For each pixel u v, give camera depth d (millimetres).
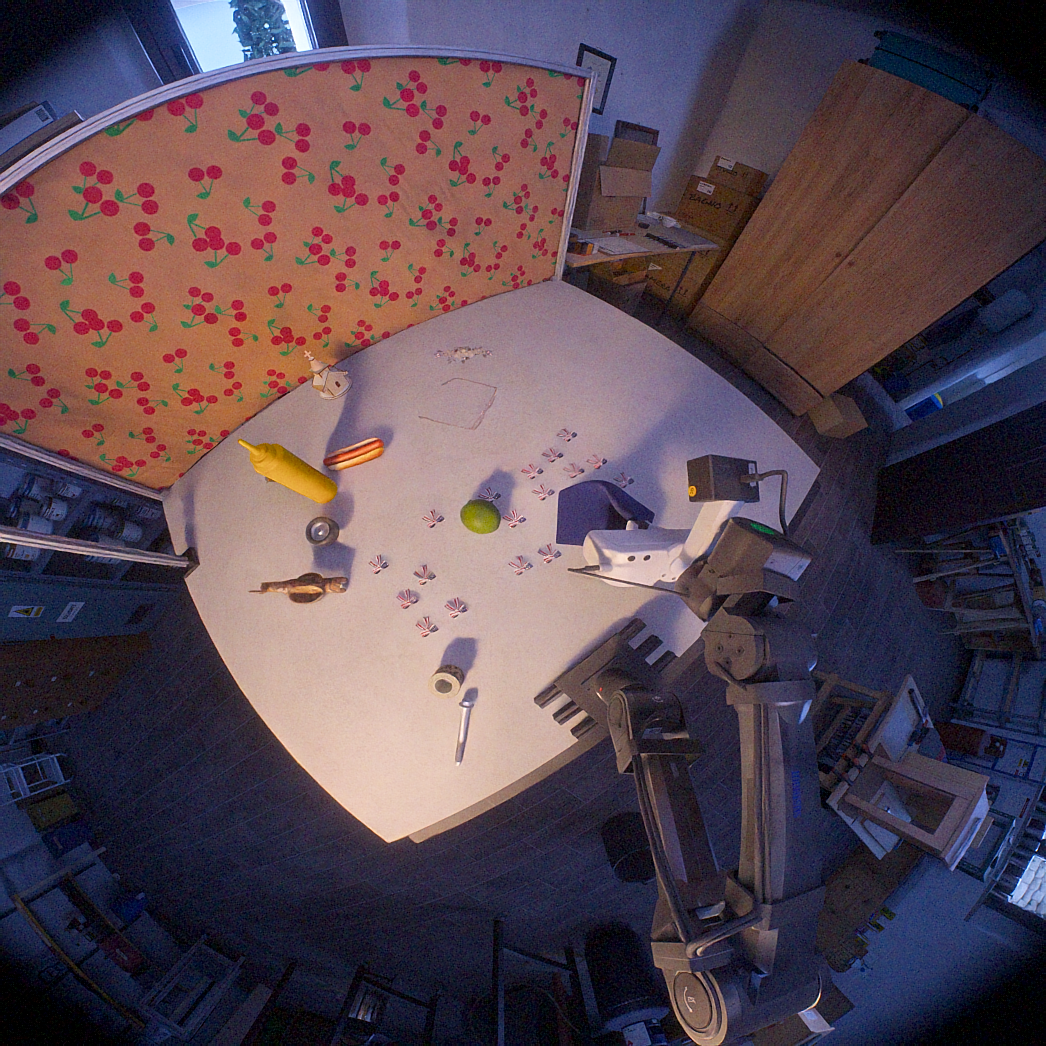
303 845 735
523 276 677
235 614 425
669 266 1486
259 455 318
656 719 253
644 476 536
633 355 638
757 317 1270
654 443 559
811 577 1265
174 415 390
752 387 1653
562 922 632
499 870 777
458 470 523
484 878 754
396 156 226
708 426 583
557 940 567
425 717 400
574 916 650
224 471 508
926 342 1520
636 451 551
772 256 892
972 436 742
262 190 175
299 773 888
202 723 898
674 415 585
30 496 340
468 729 397
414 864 764
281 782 857
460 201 372
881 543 1259
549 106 195
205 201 138
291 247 294
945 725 802
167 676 947
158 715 861
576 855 817
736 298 1269
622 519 506
